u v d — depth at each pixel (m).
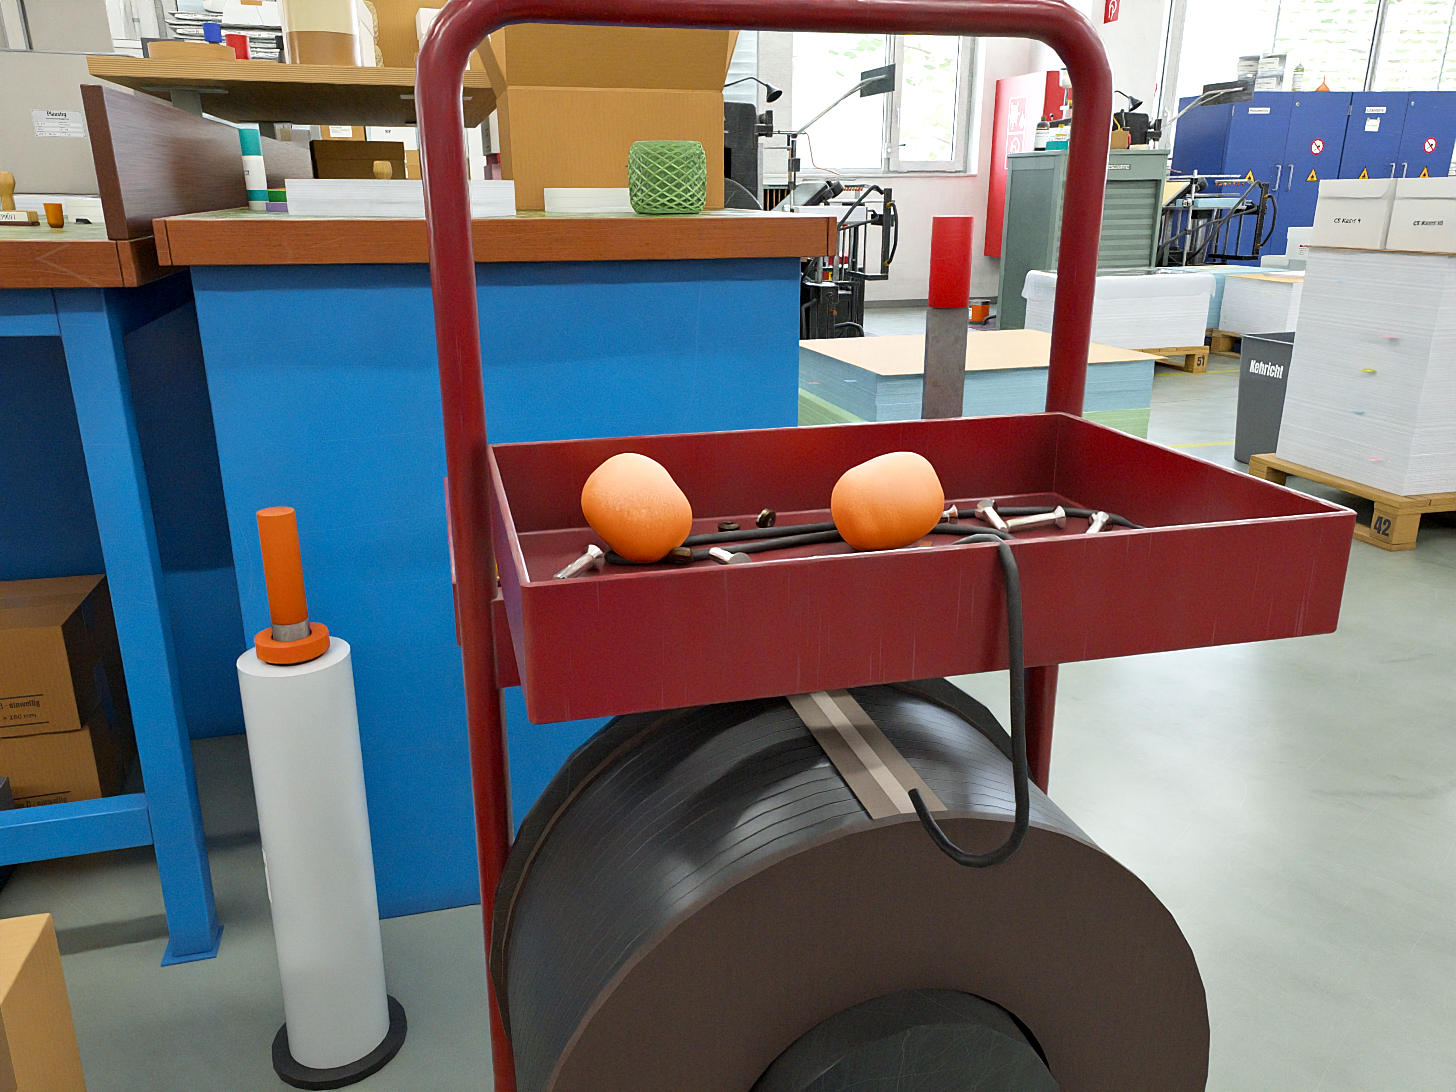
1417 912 1.477
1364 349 2.987
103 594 1.761
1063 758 1.859
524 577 0.435
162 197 1.275
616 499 0.595
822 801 0.604
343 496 1.287
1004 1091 0.609
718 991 0.575
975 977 0.616
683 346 1.336
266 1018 1.291
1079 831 0.658
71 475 1.762
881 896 0.584
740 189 5.534
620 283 1.296
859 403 3.024
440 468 1.306
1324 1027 1.278
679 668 0.453
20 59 2.025
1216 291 6.176
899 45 8.250
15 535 1.768
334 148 2.084
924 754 0.660
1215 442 4.112
